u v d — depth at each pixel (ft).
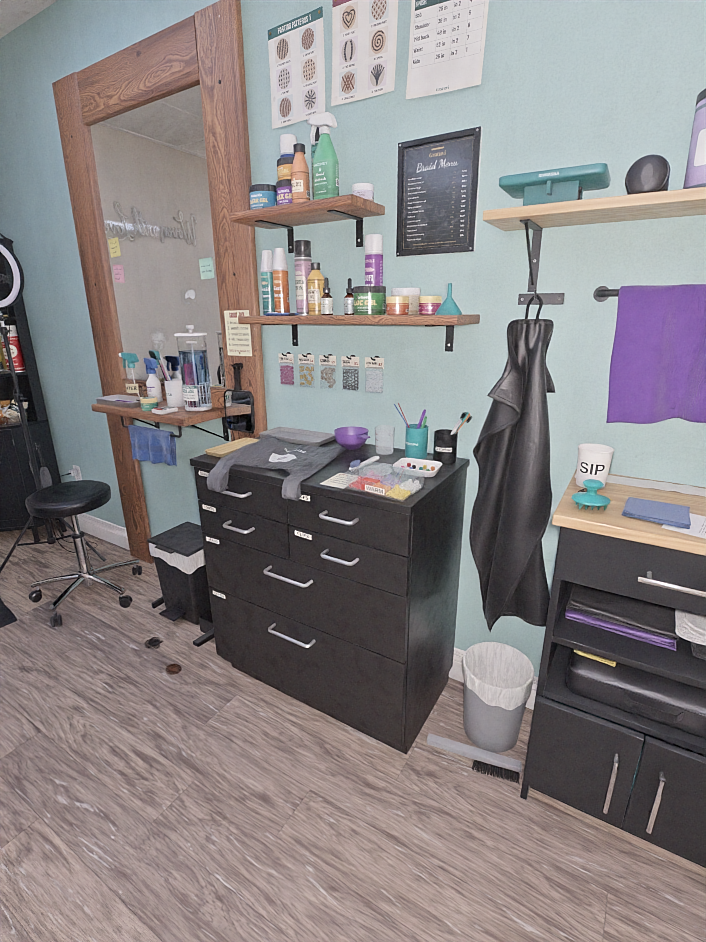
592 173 3.298
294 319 4.914
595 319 4.058
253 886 3.741
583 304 4.075
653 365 3.621
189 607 6.873
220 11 4.940
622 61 3.496
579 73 3.650
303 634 4.899
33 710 5.446
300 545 4.565
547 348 4.209
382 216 4.793
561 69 3.702
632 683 3.685
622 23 3.435
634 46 3.436
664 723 3.600
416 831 4.139
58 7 6.351
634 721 3.659
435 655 5.068
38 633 6.781
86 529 9.844
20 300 8.534
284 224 5.207
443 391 4.963
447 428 5.052
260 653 5.382
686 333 3.542
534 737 4.080
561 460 4.526
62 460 9.686
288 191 4.766
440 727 5.191
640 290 3.581
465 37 3.979
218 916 3.548
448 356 4.832
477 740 4.918
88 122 6.449
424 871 3.834
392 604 4.163
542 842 4.032
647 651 3.609
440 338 4.825
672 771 3.519
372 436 5.576
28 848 4.008
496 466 4.528
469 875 3.800
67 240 7.624
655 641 3.694
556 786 4.098
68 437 9.304
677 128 3.440
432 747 4.951
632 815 3.790
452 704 5.496
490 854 3.949
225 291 5.955
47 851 3.987
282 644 5.127
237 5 4.857
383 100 4.476
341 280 5.233
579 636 3.791
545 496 4.338
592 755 3.834
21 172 7.791
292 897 3.667
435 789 4.509
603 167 3.264
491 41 3.894
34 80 7.008
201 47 5.179
